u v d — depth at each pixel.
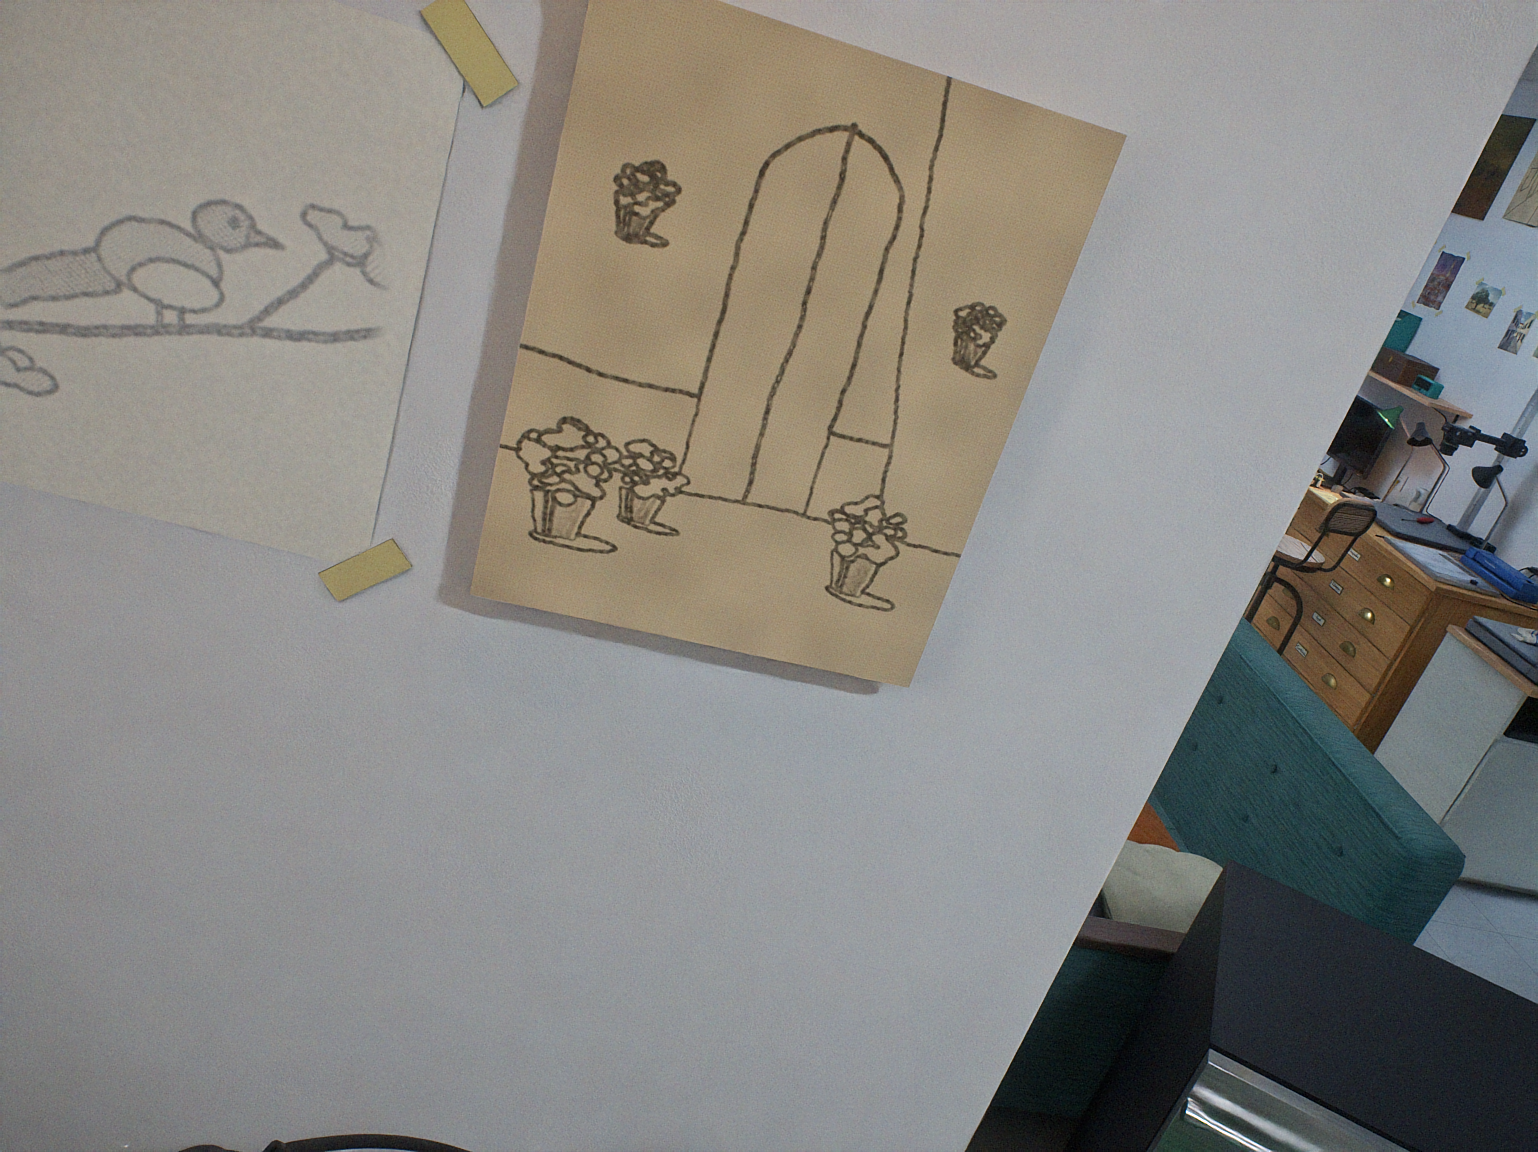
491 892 0.704
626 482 0.575
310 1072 0.756
